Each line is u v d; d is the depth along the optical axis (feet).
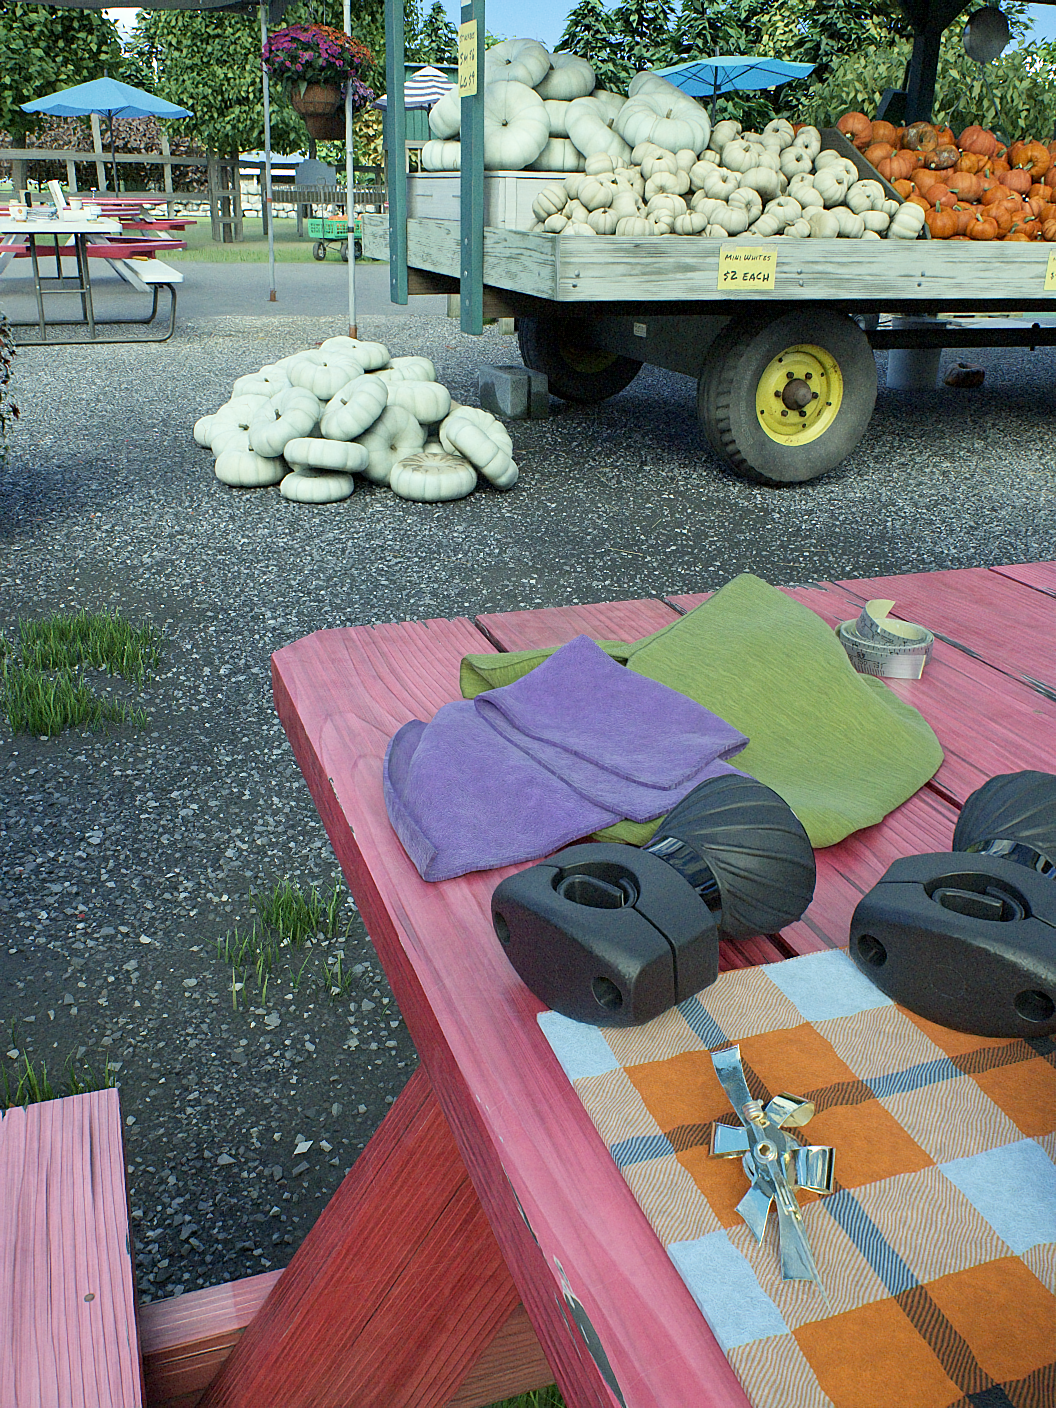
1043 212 13.828
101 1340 2.227
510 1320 2.669
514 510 13.041
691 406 19.740
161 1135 4.411
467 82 12.925
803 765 2.003
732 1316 1.026
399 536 12.017
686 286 12.061
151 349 25.077
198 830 6.503
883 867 1.743
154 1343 2.367
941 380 23.279
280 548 11.514
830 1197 1.149
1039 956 1.299
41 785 6.926
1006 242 13.171
